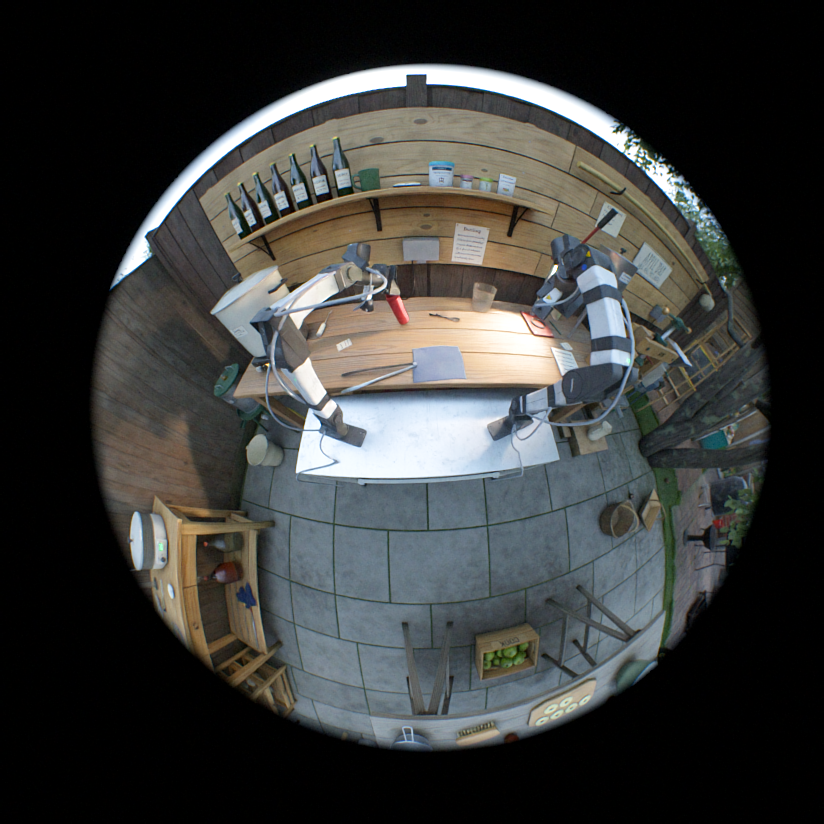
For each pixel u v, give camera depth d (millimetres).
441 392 678
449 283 895
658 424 1411
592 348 218
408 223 547
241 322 401
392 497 1173
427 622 718
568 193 314
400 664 500
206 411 791
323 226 487
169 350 415
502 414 636
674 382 1700
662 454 1018
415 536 1044
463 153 263
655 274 441
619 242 411
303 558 885
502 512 1117
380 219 513
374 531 1049
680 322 360
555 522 1046
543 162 230
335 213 448
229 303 319
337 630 616
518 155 233
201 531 366
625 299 708
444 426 612
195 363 662
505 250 650
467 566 936
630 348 168
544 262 668
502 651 497
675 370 1645
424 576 903
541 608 705
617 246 436
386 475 530
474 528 1070
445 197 442
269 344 259
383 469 539
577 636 475
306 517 1049
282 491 1122
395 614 744
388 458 557
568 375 270
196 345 644
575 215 395
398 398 663
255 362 571
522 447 575
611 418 1477
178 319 434
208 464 761
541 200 386
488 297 972
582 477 1200
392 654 551
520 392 684
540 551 949
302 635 523
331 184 326
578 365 677
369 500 1154
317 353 683
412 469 542
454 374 621
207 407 802
